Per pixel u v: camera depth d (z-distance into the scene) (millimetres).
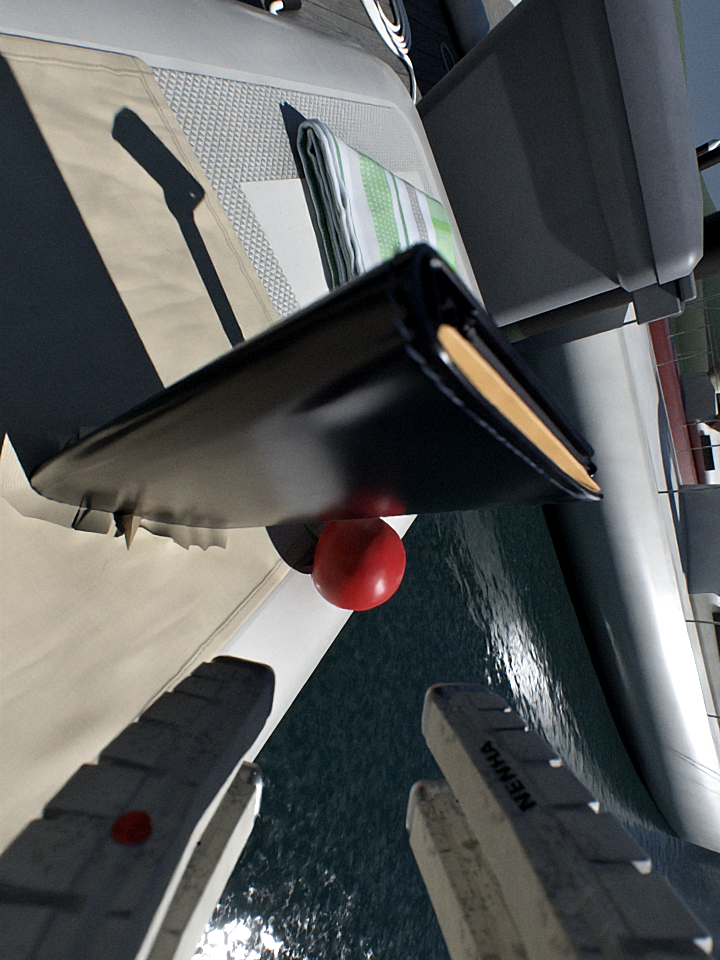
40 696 163
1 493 158
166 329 222
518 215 694
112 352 200
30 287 177
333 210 319
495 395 68
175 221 234
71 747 168
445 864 95
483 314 61
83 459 123
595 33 526
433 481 96
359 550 238
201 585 220
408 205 414
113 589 188
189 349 231
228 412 75
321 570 246
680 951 55
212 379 74
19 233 176
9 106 179
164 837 63
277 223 295
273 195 296
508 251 732
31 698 161
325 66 373
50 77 192
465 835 103
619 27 511
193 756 79
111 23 223
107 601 185
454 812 109
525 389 79
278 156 306
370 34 1694
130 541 189
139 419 95
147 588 199
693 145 585
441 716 105
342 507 134
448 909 90
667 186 569
